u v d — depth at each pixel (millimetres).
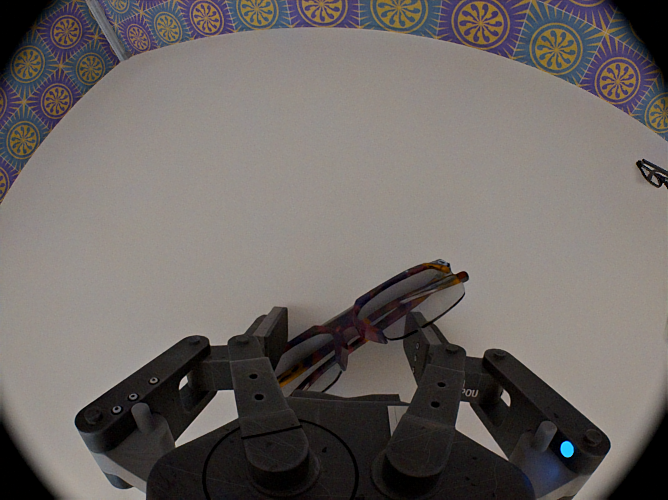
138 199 205
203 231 181
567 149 191
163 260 174
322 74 262
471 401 81
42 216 224
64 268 182
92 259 182
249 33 364
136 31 386
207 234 179
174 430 63
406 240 164
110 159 244
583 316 127
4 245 218
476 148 195
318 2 301
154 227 188
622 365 105
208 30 380
